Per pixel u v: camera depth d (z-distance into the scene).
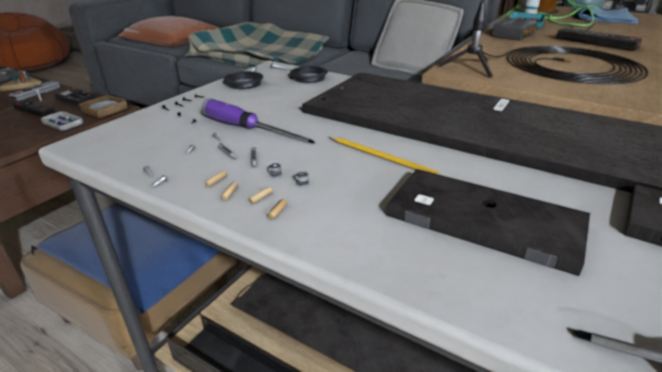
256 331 0.864
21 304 1.324
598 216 0.446
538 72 0.815
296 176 0.495
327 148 0.581
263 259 0.414
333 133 0.621
